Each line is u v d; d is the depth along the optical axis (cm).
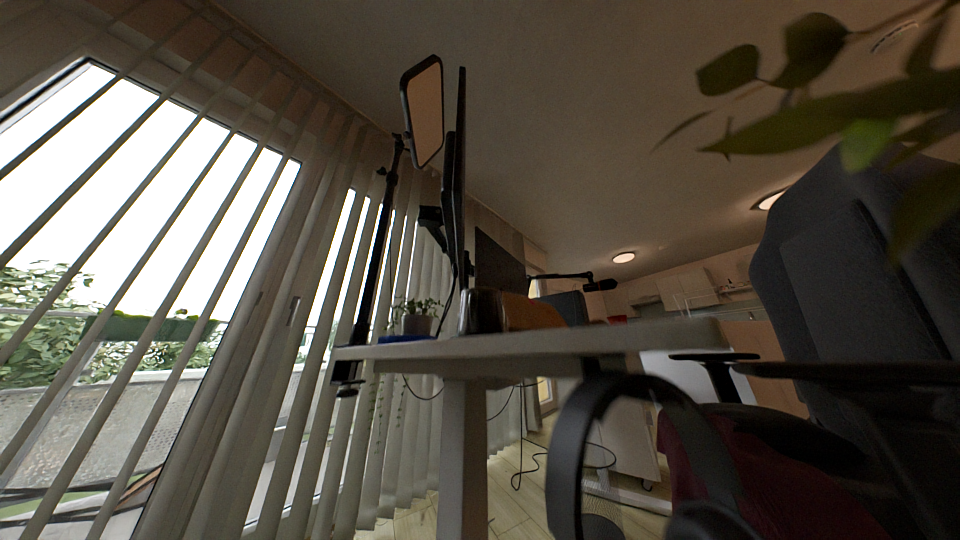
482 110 140.4
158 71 88.3
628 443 116.0
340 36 105.8
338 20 100.8
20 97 65.9
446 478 28.3
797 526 33.6
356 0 95.3
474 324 33.5
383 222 59.4
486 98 133.8
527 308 30.0
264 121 113.4
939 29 12.2
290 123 115.7
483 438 31.8
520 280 116.7
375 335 111.1
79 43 65.0
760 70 124.9
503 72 121.7
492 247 95.0
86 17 78.1
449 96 132.1
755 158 184.4
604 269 431.5
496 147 166.1
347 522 83.1
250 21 100.1
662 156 179.2
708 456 17.5
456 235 36.4
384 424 100.7
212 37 98.8
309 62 114.7
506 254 107.5
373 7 97.4
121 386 56.0
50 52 71.0
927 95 8.6
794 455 43.5
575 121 149.2
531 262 310.3
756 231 305.4
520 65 118.9
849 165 14.0
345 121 132.5
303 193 116.8
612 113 145.0
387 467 99.9
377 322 113.8
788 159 186.6
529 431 195.9
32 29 69.7
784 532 33.8
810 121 11.7
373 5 96.8
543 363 25.9
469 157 173.8
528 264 315.6
